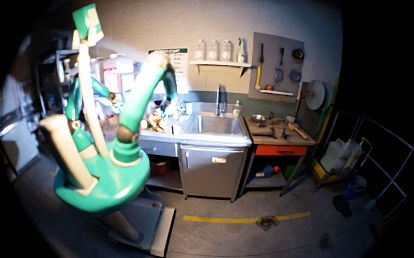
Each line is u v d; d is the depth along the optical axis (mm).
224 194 1287
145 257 692
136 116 491
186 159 1048
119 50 1257
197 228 1063
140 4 1003
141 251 741
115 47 1238
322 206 1179
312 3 871
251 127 1262
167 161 1392
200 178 1192
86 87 446
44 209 668
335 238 726
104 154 600
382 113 4676
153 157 1564
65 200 316
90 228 784
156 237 812
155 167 1382
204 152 1056
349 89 7359
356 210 953
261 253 789
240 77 1367
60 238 485
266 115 1534
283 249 790
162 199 1357
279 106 1476
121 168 549
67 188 362
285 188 1351
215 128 1472
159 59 451
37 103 1617
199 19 1110
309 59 1204
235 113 1425
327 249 642
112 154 553
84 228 752
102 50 1245
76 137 538
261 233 996
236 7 1027
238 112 1423
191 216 1191
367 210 855
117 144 524
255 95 1417
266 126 1298
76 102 564
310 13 944
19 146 917
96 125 535
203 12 1073
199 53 1149
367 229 620
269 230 1018
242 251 829
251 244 892
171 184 1377
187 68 1345
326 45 1094
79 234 659
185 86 1431
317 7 884
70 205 315
